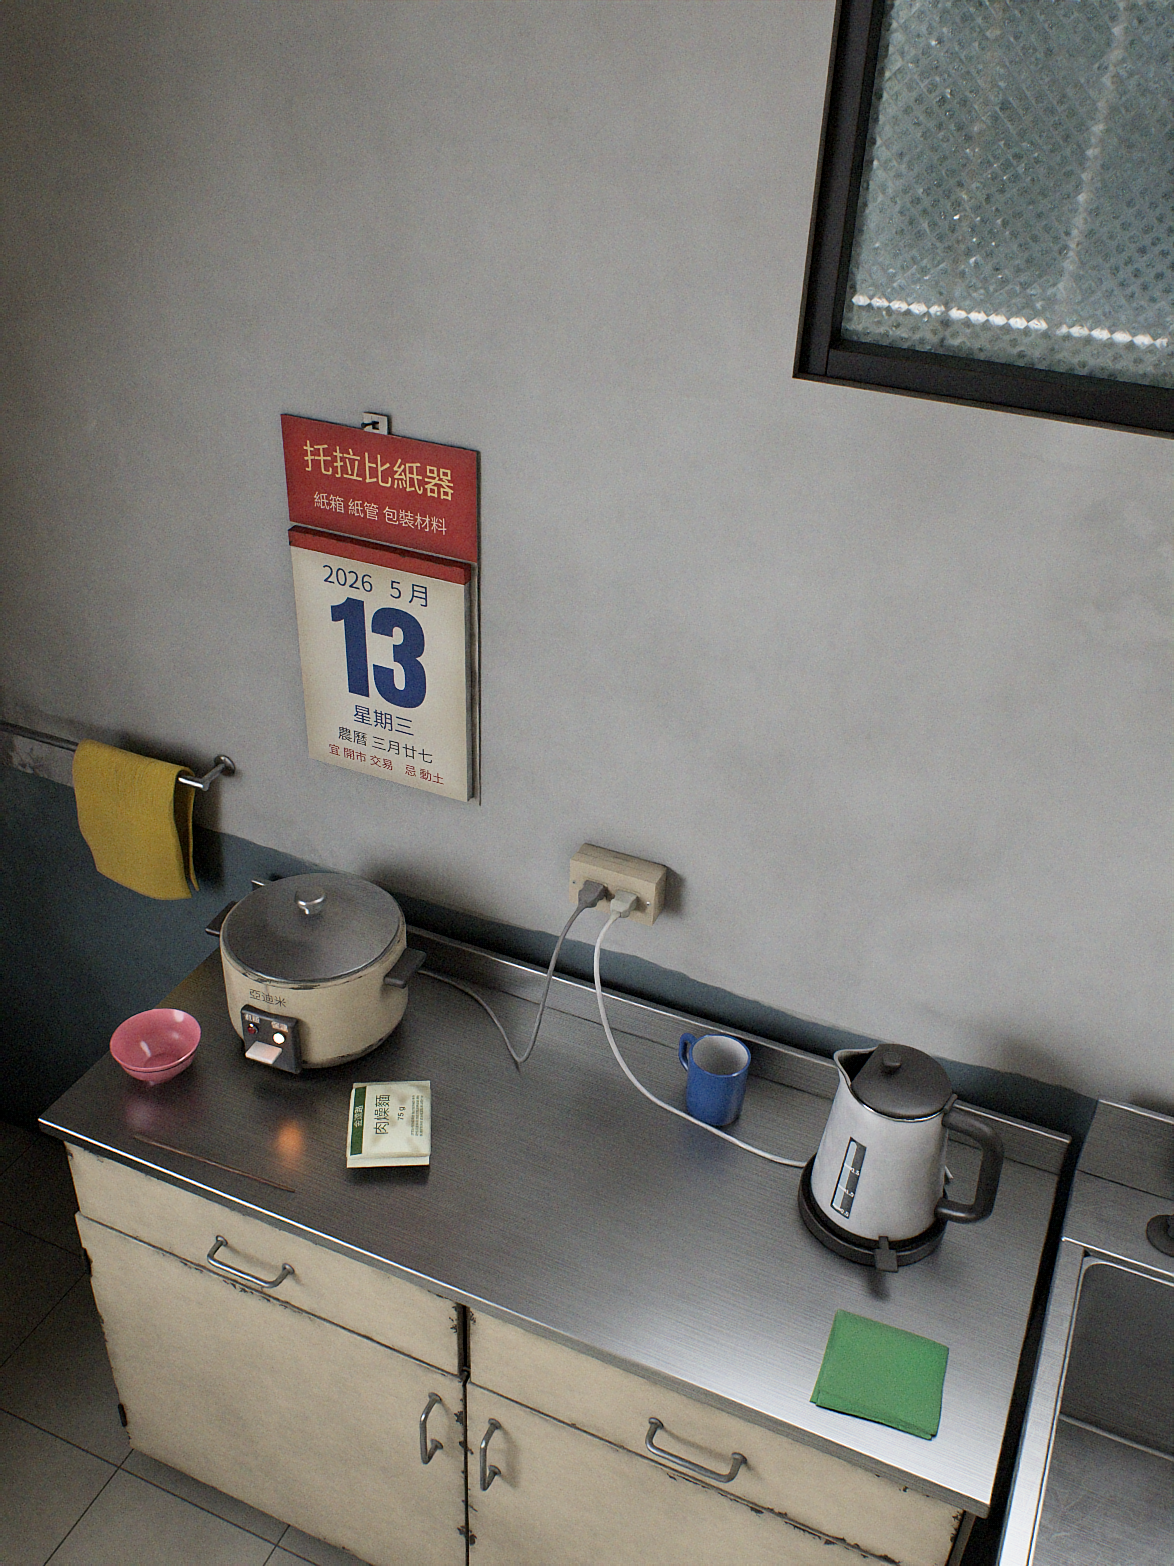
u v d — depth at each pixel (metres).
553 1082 1.907
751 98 1.355
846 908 1.778
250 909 1.898
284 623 1.924
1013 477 1.431
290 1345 1.872
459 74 1.457
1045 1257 1.931
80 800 2.148
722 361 1.494
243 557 1.896
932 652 1.560
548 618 1.745
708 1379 1.542
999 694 1.553
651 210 1.446
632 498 1.617
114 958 2.466
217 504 1.869
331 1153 1.790
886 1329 1.579
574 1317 1.601
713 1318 1.607
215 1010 2.001
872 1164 1.621
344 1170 1.767
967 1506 1.447
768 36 1.322
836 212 1.393
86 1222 1.932
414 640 1.820
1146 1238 1.674
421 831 2.013
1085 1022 1.718
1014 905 1.677
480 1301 1.619
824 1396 1.524
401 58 1.473
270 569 1.887
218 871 2.237
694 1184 1.769
